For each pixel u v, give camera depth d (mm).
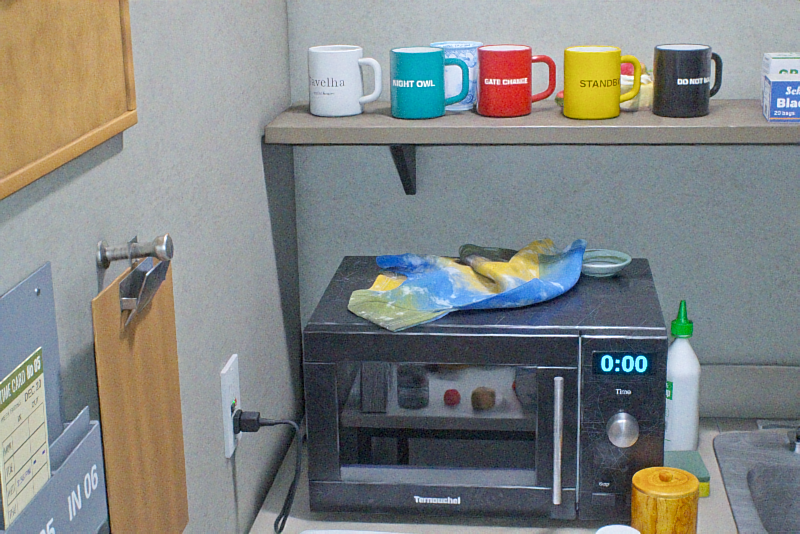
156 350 1277
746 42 1994
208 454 1601
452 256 2137
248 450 1818
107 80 1190
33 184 1047
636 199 2079
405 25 2043
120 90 1227
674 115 1858
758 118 1844
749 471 1941
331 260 2161
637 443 1736
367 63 1916
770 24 1983
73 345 1139
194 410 1535
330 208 2137
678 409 1982
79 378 1155
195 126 1527
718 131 1797
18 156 991
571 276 1888
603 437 1739
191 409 1522
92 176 1183
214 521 1634
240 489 1772
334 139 1858
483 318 1774
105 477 1226
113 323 1148
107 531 1233
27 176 996
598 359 1709
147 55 1341
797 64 1874
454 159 2093
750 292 2100
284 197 2050
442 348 1729
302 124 1874
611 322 1747
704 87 1854
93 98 1154
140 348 1226
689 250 2092
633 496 1692
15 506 939
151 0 1353
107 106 1191
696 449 2027
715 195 2063
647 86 1920
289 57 2076
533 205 2099
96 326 1105
